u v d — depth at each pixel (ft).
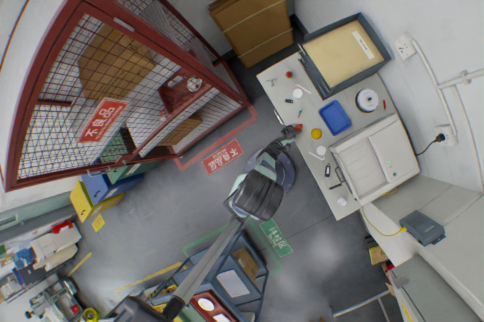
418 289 1.498
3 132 0.755
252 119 5.482
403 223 2.208
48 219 5.212
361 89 2.861
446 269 1.308
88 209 4.679
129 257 7.235
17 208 2.694
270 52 4.850
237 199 1.291
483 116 1.255
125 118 2.311
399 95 2.631
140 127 3.877
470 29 0.873
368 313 6.645
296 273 6.432
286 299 6.744
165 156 4.880
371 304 6.525
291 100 2.976
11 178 0.953
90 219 7.136
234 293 4.889
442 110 1.857
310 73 2.876
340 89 2.689
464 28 0.925
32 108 0.790
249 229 6.218
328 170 3.158
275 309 6.917
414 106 2.405
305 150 3.161
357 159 2.706
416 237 1.884
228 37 3.697
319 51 2.301
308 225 6.006
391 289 5.127
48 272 5.856
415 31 1.511
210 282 3.410
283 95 3.005
